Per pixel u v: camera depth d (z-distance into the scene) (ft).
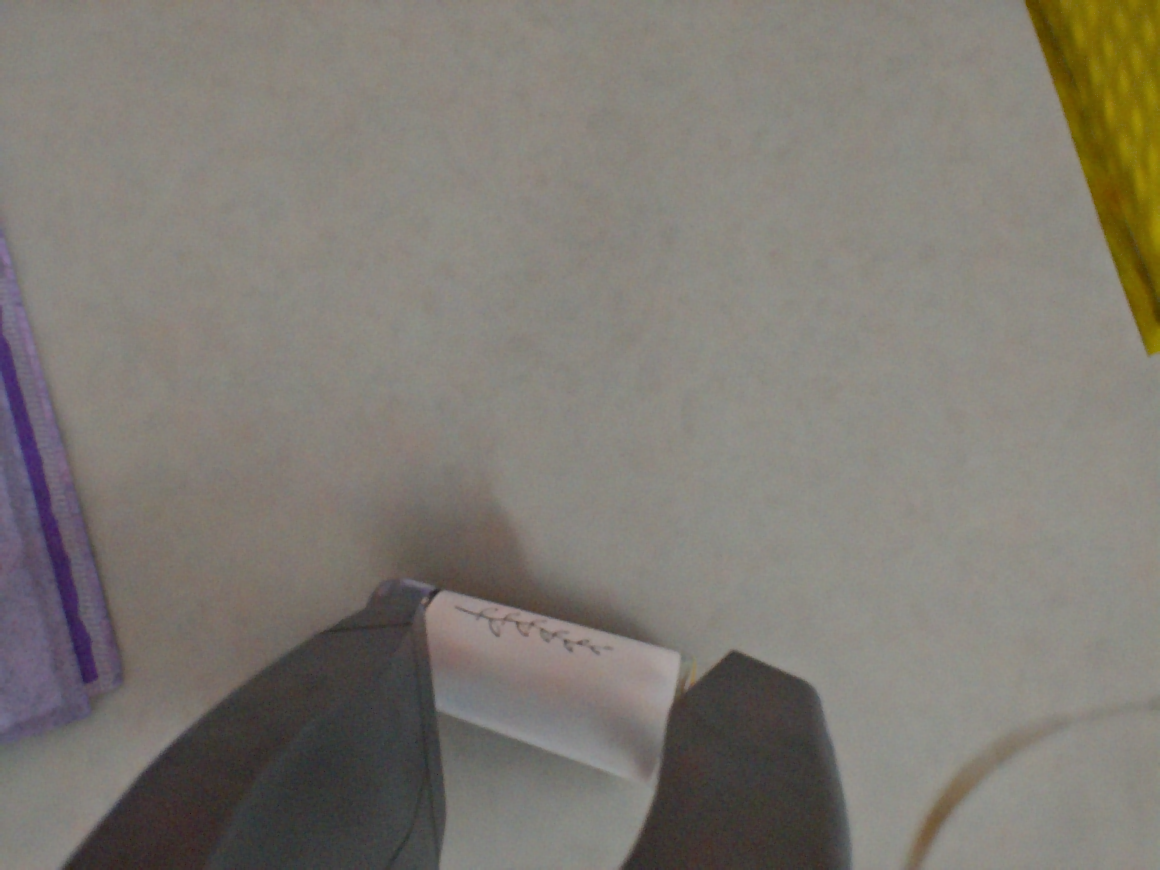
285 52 0.639
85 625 0.618
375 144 0.628
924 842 0.563
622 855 0.582
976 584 0.571
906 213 0.590
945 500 0.576
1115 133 0.574
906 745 0.569
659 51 0.613
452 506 0.607
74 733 0.623
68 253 0.645
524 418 0.606
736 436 0.591
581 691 0.500
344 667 0.392
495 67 0.623
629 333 0.602
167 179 0.642
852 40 0.600
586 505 0.598
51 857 0.619
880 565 0.577
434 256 0.619
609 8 0.618
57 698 0.610
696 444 0.593
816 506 0.583
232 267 0.633
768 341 0.593
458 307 0.615
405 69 0.630
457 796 0.594
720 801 0.303
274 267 0.630
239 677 0.614
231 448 0.625
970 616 0.570
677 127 0.608
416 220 0.622
